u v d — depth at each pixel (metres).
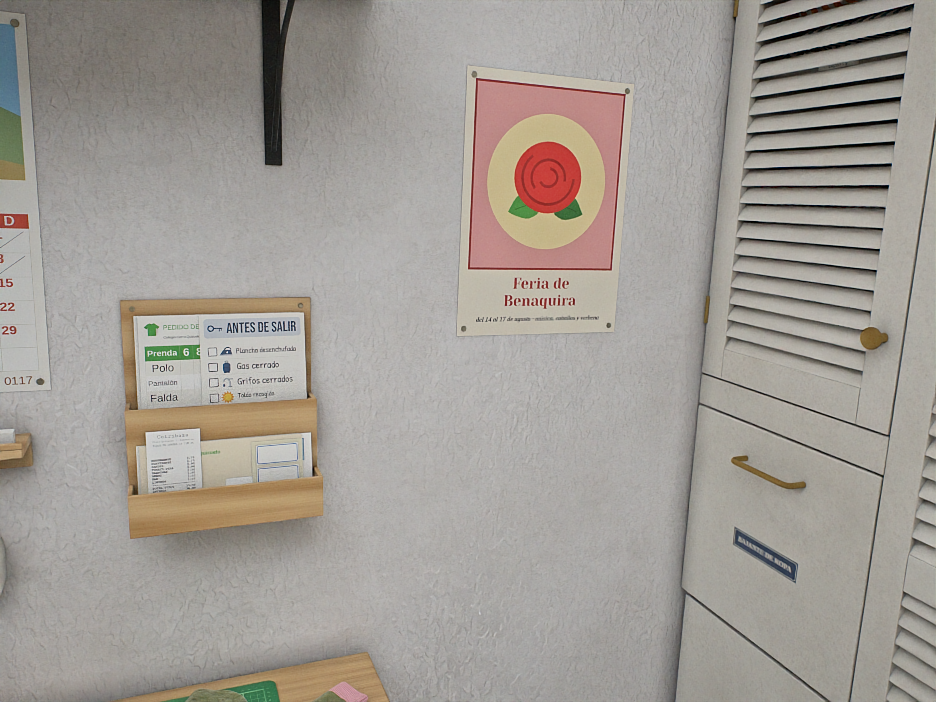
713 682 1.440
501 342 1.271
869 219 1.082
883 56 1.080
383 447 1.230
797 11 1.183
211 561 1.162
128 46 0.987
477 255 1.222
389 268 1.174
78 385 1.044
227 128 1.050
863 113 1.085
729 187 1.338
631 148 1.289
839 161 1.122
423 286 1.200
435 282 1.207
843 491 1.139
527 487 1.346
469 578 1.339
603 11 1.221
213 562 1.163
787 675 1.263
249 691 1.158
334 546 1.232
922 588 1.024
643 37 1.256
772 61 1.253
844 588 1.145
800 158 1.196
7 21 0.933
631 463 1.421
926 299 1.001
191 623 1.170
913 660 1.052
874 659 1.100
